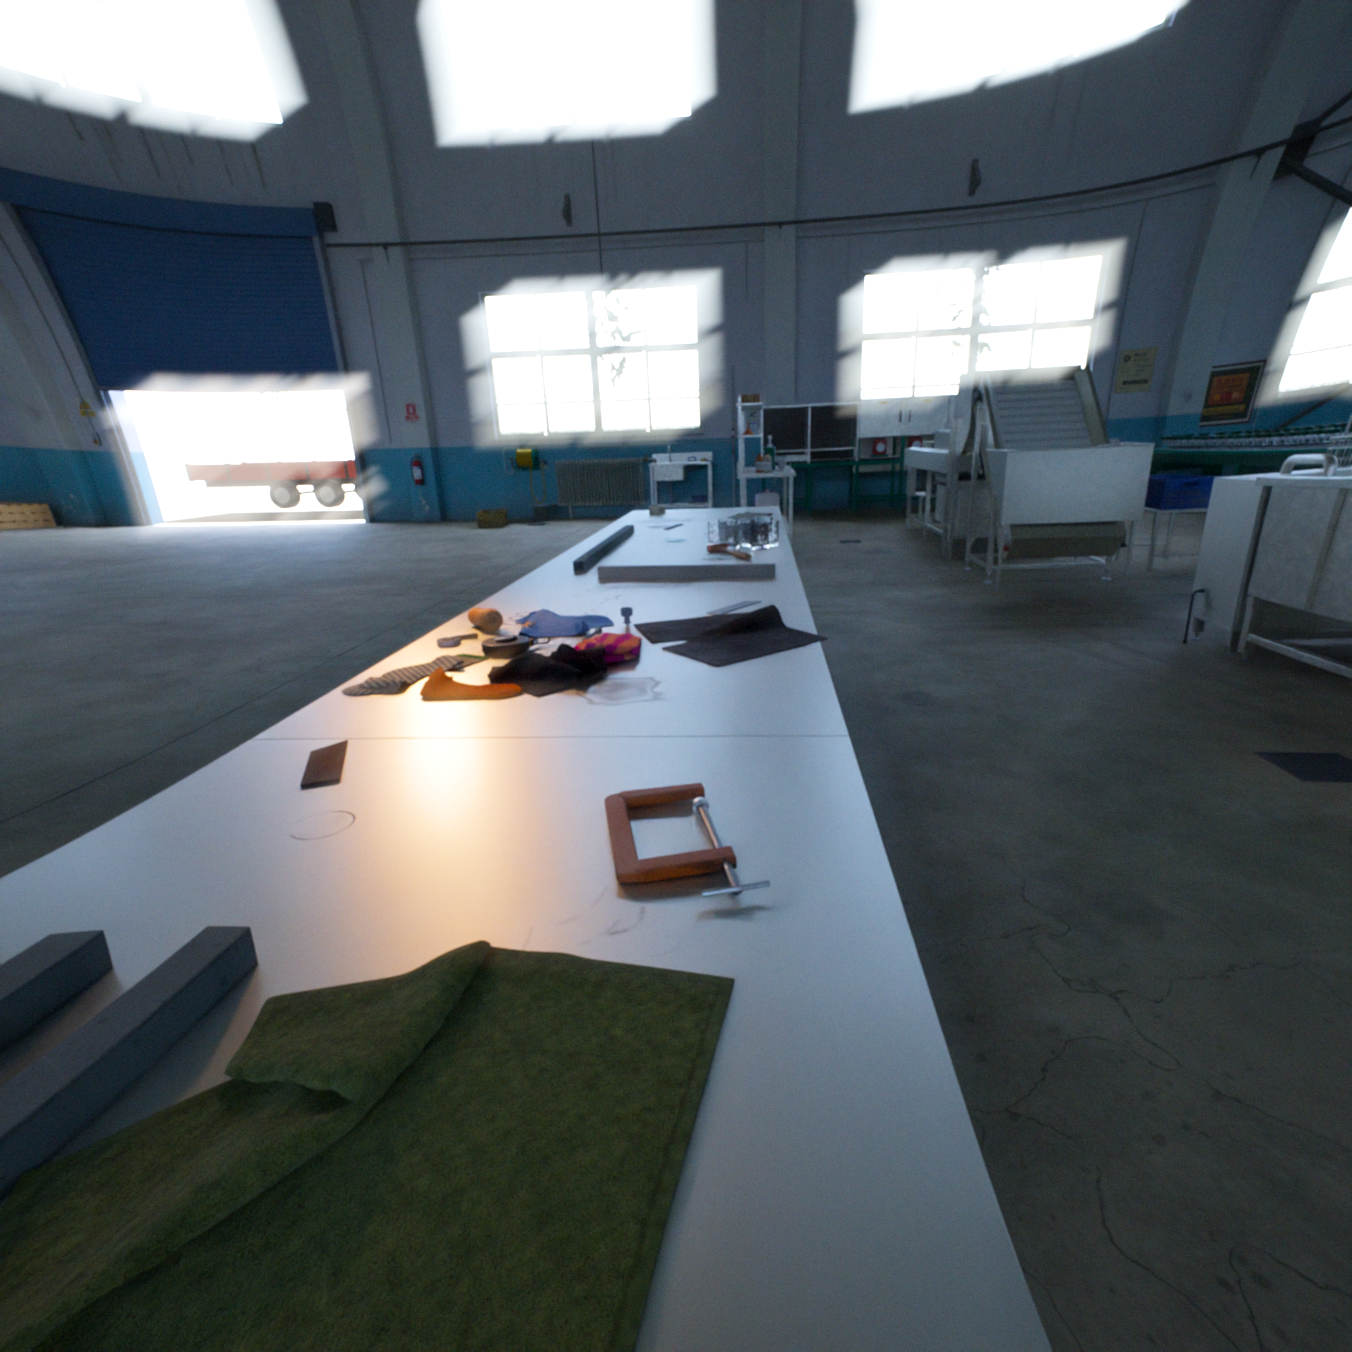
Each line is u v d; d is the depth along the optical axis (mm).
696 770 1081
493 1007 639
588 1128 526
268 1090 571
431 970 668
